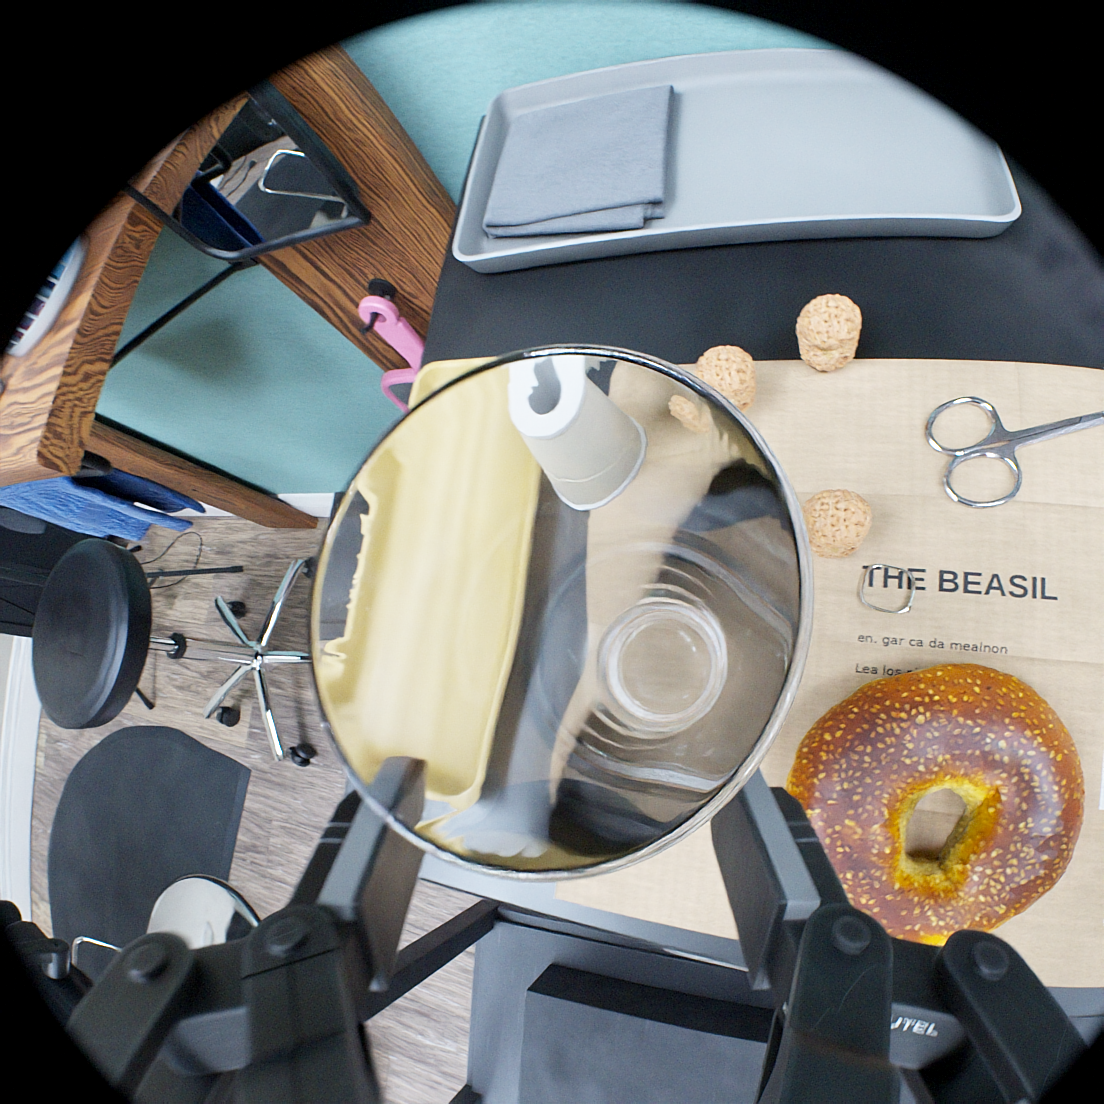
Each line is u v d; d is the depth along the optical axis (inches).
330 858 3.60
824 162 9.35
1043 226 8.06
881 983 2.62
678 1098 28.21
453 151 14.31
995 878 6.44
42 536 56.12
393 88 12.20
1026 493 7.72
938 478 8.15
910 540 8.18
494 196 10.94
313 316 23.14
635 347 10.19
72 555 36.14
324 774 53.04
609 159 10.37
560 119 10.90
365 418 33.36
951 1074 2.79
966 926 6.57
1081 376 7.58
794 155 9.55
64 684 34.61
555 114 10.95
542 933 35.77
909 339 8.67
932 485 8.16
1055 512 7.55
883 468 8.42
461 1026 45.67
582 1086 29.87
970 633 7.77
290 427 35.88
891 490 8.35
